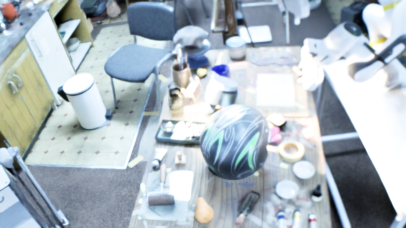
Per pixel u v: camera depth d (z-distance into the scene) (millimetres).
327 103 2327
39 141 3199
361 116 1313
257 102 1546
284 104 1477
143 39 3872
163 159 1527
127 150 2729
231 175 1273
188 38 1775
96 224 2351
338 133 2119
